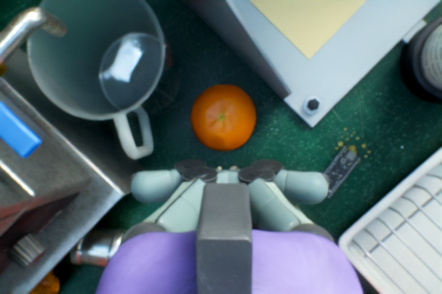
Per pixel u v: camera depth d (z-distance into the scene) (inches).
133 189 7.89
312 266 5.10
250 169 7.93
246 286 4.24
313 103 16.48
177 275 4.82
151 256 5.26
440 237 16.77
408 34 16.45
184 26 17.16
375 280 16.48
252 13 16.74
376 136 16.87
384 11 16.43
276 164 8.19
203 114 15.29
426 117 16.73
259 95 17.08
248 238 4.05
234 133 15.33
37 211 9.90
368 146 16.90
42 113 13.18
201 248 4.10
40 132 12.14
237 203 4.67
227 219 4.36
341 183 16.95
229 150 17.25
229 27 13.52
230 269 4.17
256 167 8.01
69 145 12.90
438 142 16.74
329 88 16.67
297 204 17.17
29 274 13.14
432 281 16.86
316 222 17.16
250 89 17.10
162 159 17.44
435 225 16.76
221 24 14.27
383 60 16.74
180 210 6.63
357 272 17.14
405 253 16.88
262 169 7.92
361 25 16.50
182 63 17.23
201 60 17.17
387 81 16.76
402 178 16.88
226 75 17.13
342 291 5.05
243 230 4.16
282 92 15.54
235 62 17.09
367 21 16.48
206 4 13.56
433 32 15.28
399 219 16.83
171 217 6.41
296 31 16.63
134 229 6.08
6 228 9.22
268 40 16.74
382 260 16.94
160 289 4.79
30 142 7.90
